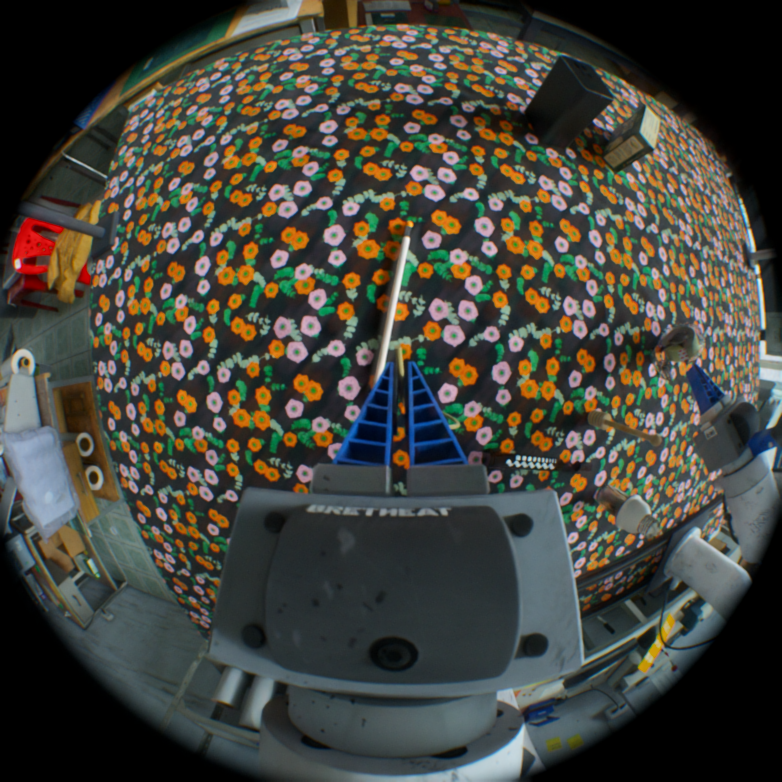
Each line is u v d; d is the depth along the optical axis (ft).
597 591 1.122
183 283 0.856
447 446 0.344
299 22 1.038
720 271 0.833
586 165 0.785
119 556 4.560
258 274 0.862
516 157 0.794
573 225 0.836
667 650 1.687
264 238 0.842
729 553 1.942
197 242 0.834
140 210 0.791
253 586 0.176
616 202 0.810
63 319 3.614
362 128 0.776
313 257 0.857
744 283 0.831
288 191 0.816
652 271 0.855
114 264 0.825
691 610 1.801
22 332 3.559
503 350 0.909
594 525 1.032
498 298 0.883
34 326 3.571
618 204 0.811
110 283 0.838
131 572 4.637
